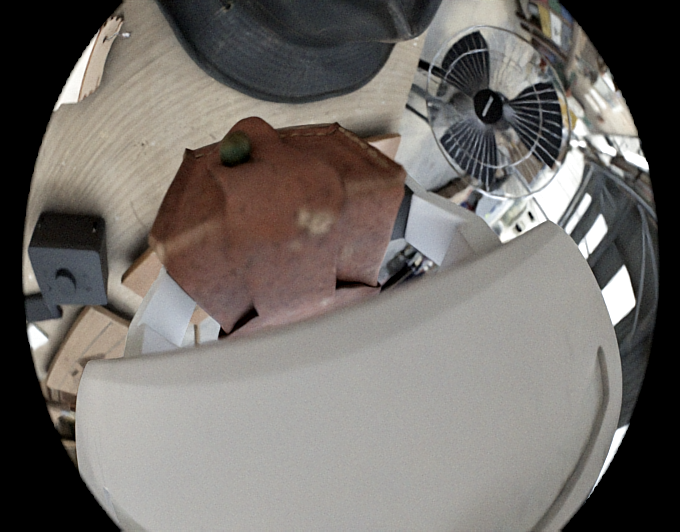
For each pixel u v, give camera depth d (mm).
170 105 96
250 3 54
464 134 353
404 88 258
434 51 785
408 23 70
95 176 57
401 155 1712
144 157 108
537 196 7268
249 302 55
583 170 3102
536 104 151
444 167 2588
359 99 242
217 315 51
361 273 70
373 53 161
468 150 372
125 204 116
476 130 299
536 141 181
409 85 256
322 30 90
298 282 51
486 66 193
